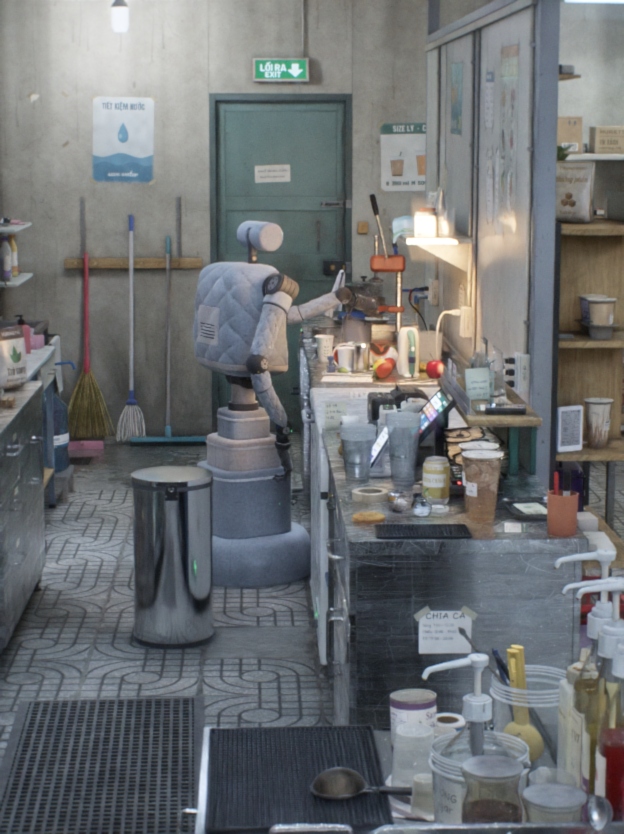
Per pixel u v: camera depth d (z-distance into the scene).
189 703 5.553
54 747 5.176
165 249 10.279
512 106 5.741
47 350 8.186
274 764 2.710
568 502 3.917
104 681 5.798
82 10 10.030
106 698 5.625
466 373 4.901
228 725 5.371
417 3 10.090
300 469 9.418
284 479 6.970
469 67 6.892
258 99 10.152
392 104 10.182
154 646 6.169
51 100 10.110
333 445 5.067
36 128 10.134
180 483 6.062
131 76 10.103
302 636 6.315
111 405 10.424
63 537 7.845
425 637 3.947
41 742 5.198
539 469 5.418
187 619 6.157
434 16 8.501
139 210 10.235
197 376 10.413
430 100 8.412
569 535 3.935
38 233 10.237
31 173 10.177
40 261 10.265
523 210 5.535
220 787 2.620
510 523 4.059
